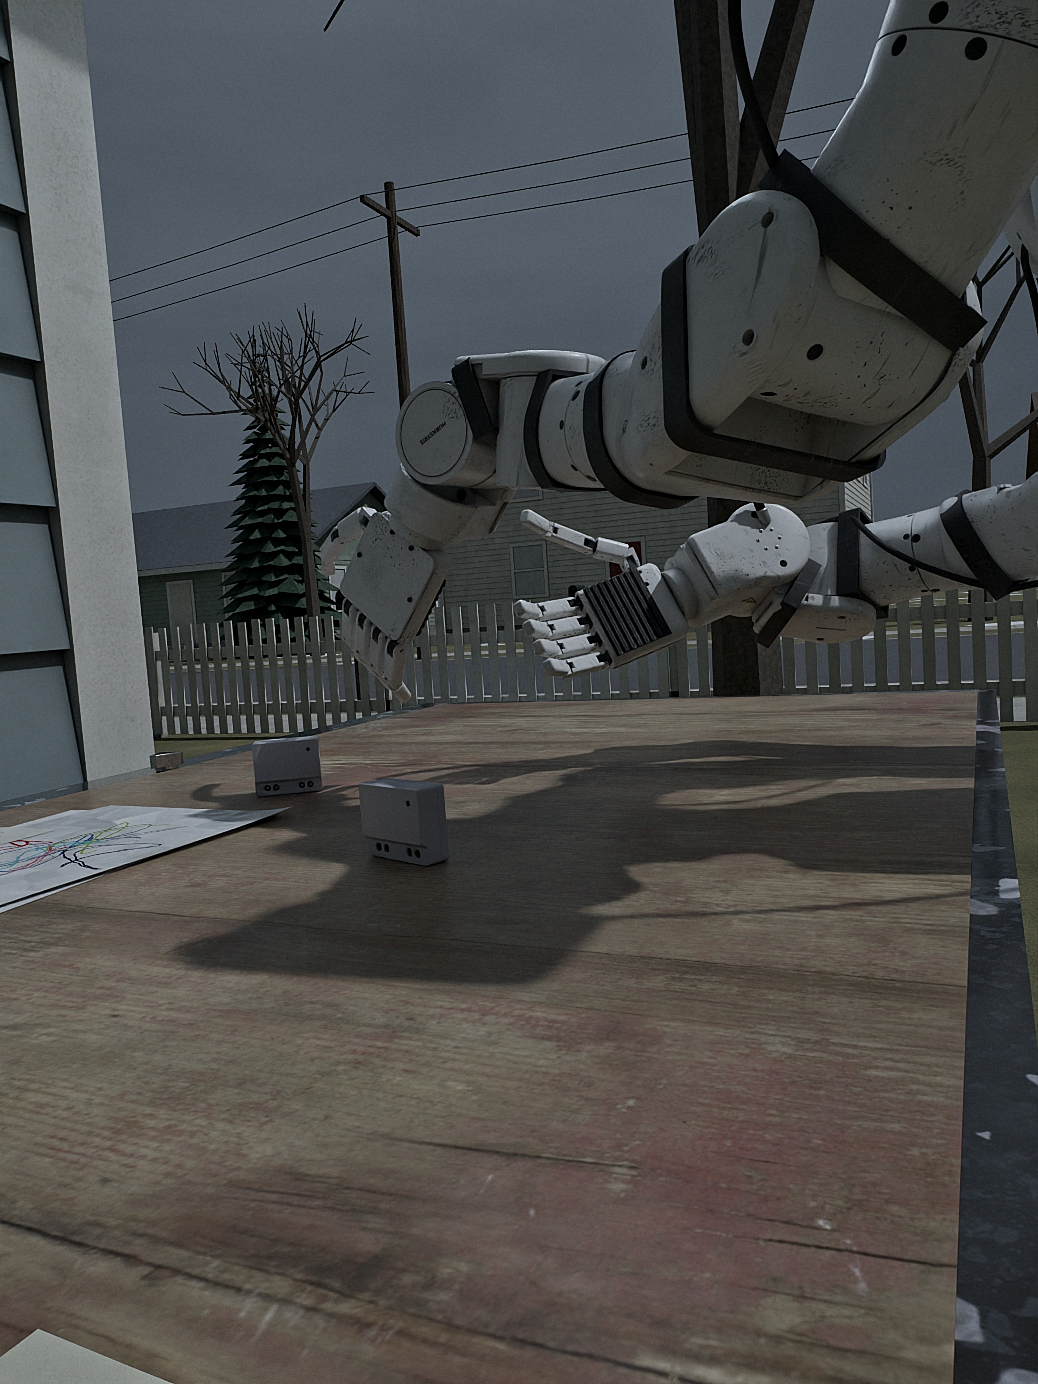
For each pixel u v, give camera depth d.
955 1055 0.335
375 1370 0.213
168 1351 0.223
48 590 1.148
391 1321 0.228
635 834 0.678
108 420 1.224
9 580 1.102
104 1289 0.245
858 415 0.514
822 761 0.909
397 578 0.841
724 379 0.476
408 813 0.629
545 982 0.425
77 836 0.795
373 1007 0.410
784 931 0.467
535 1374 0.209
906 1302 0.222
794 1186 0.268
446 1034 0.379
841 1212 0.256
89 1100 0.346
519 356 0.720
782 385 0.482
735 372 0.471
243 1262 0.252
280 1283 0.243
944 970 0.408
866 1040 0.351
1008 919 0.469
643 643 0.944
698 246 0.498
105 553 1.213
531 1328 0.222
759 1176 0.274
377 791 0.649
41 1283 0.249
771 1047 0.350
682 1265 0.240
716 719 1.259
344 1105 0.330
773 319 0.449
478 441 0.754
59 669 1.166
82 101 1.202
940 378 0.499
